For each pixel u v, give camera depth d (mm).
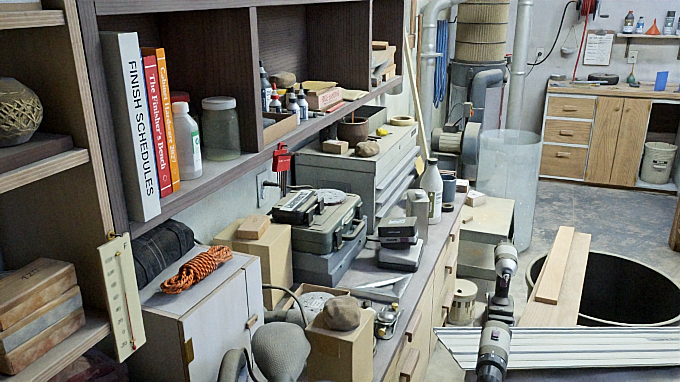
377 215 1932
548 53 5177
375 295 1524
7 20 634
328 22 1910
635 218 4271
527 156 5563
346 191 1904
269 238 1454
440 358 2662
